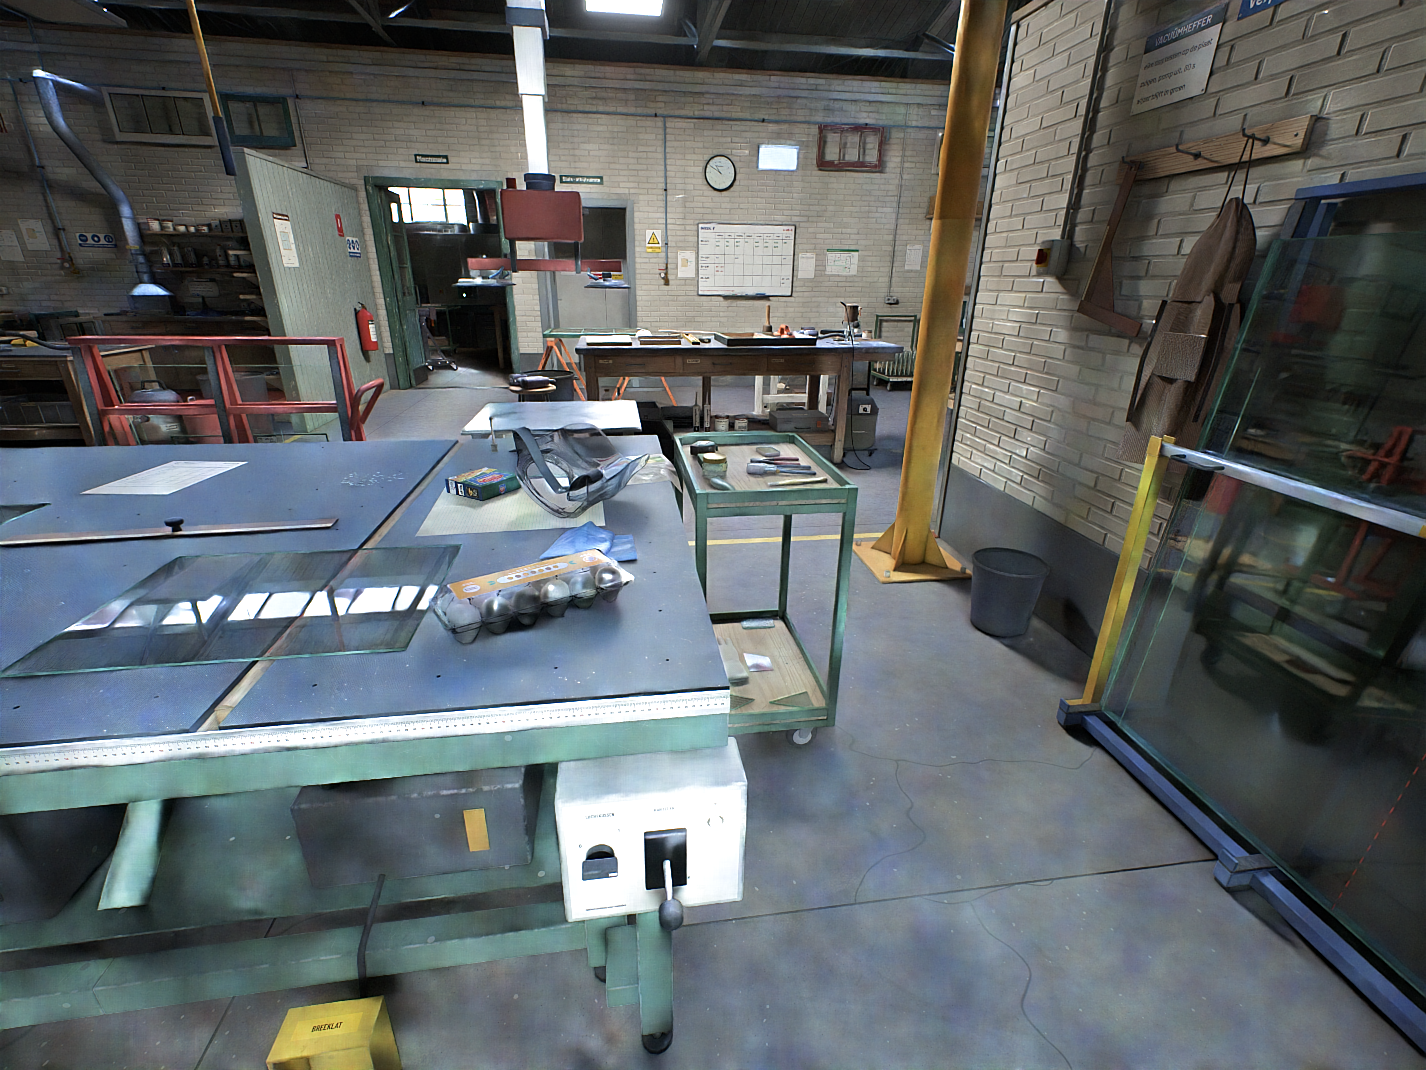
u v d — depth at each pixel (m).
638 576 1.199
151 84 6.663
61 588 1.128
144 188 6.966
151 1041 1.242
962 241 2.734
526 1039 1.248
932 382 2.950
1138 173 2.182
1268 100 1.770
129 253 7.159
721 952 1.410
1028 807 1.807
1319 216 1.621
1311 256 1.542
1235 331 1.809
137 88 6.628
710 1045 1.241
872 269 8.369
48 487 1.639
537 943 1.281
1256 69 1.800
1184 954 1.423
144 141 6.725
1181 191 2.048
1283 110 1.735
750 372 4.759
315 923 1.464
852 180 7.949
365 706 0.832
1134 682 1.984
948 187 2.679
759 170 7.758
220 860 1.405
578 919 0.931
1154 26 2.123
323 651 0.951
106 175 6.619
